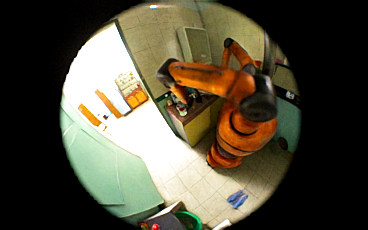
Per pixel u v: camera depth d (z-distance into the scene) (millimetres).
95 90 1943
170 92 974
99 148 483
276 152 528
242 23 278
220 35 616
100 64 1459
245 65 278
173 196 710
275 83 439
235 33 452
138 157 1211
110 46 990
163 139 1564
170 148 1357
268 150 678
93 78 1698
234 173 725
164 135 1641
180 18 456
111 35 633
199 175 877
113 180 381
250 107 131
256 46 381
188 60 797
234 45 297
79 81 1066
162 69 214
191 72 177
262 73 162
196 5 348
